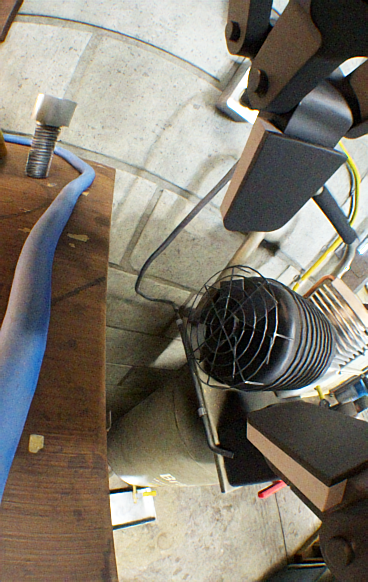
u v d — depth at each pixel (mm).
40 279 53
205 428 235
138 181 313
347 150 233
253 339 207
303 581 335
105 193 161
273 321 206
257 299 212
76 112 210
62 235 91
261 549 631
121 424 567
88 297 73
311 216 370
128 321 593
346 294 243
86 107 207
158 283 500
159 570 485
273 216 52
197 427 296
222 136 255
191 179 316
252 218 54
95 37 119
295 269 499
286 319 191
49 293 55
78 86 179
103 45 131
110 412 672
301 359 195
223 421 252
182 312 588
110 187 181
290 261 479
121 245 409
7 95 161
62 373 51
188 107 218
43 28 88
